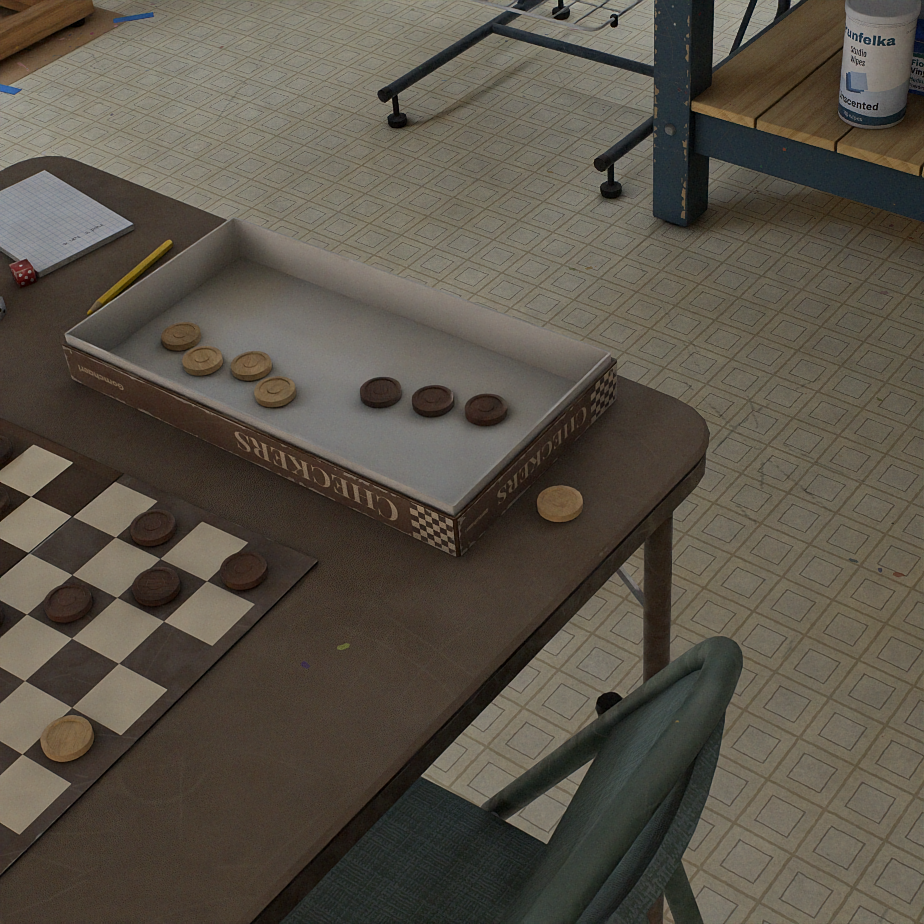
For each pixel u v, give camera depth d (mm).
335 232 2697
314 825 873
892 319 2387
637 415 1126
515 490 1058
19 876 860
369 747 912
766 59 2539
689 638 1920
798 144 2379
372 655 967
